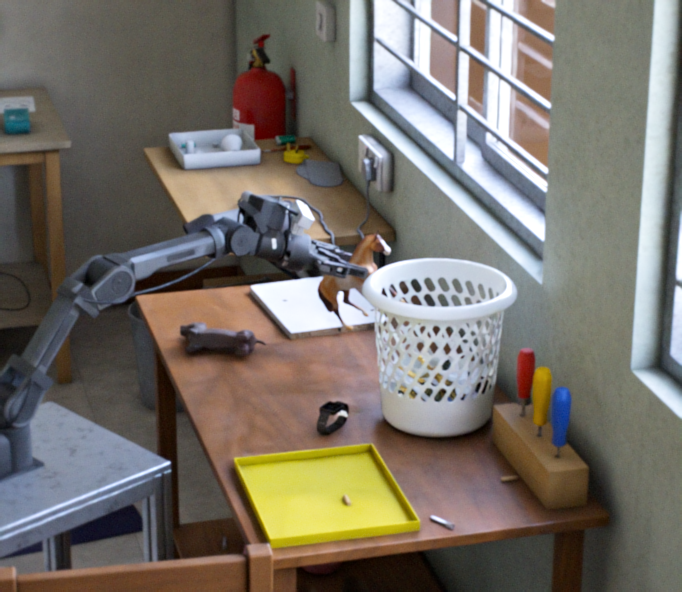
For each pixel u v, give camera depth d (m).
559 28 3.128
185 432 5.064
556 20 3.137
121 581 2.619
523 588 3.578
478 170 3.850
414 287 4.105
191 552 4.031
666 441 2.858
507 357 3.543
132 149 5.785
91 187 5.793
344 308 3.874
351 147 4.518
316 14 4.617
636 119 2.854
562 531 3.043
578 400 3.203
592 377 3.130
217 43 5.736
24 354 3.272
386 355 3.422
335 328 3.779
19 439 3.268
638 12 2.810
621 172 2.930
